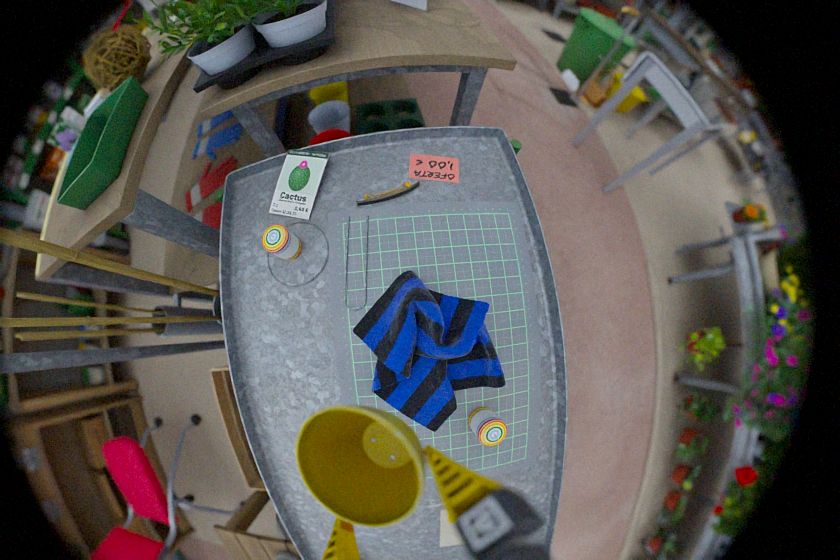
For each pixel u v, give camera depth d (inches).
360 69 10.34
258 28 6.39
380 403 13.32
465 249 14.03
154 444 36.90
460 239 14.08
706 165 44.96
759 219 15.46
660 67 13.61
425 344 12.40
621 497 35.36
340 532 4.95
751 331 15.87
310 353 13.66
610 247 40.84
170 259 23.90
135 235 41.61
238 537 17.67
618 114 44.96
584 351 39.08
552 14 51.81
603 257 40.64
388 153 14.71
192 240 12.78
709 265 40.70
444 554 12.24
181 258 23.89
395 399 13.22
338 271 13.94
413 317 12.23
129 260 40.28
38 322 3.05
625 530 33.67
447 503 3.77
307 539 12.36
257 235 14.27
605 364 38.80
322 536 12.42
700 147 45.93
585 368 38.79
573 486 36.37
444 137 14.69
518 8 51.12
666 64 12.75
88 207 6.51
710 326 39.02
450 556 12.20
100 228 6.83
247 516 22.29
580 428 37.71
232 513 30.48
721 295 39.88
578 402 38.22
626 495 35.24
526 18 50.01
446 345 11.49
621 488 35.73
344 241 14.08
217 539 34.50
